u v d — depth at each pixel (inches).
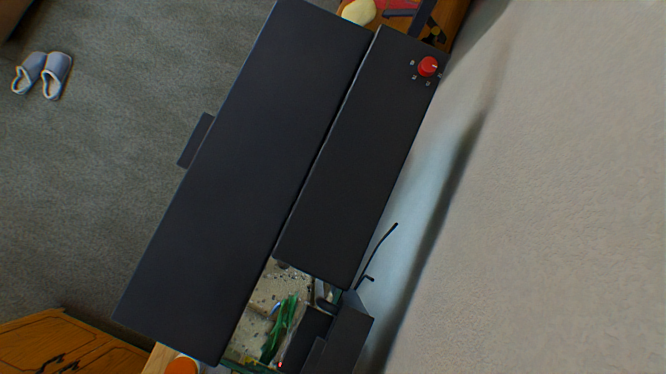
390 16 43.13
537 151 13.36
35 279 59.00
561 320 8.67
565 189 10.76
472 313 12.72
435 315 15.57
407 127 18.72
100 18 65.20
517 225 12.43
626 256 7.72
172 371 28.66
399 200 34.66
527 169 13.49
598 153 10.05
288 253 17.63
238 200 18.94
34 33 64.29
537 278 10.19
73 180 61.31
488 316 11.69
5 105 62.41
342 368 17.39
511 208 13.35
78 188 61.18
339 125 18.57
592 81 11.91
